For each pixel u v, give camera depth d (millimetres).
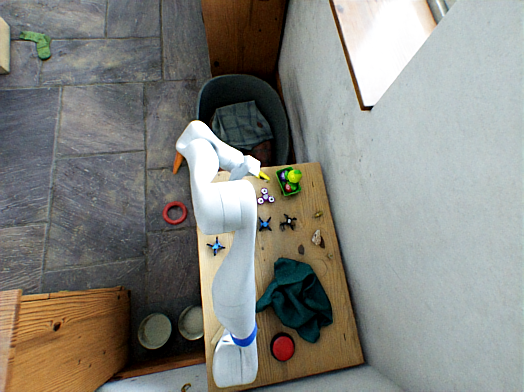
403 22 849
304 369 900
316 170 1140
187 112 1876
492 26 397
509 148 392
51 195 1601
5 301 709
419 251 613
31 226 1532
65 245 1520
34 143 1688
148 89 1900
